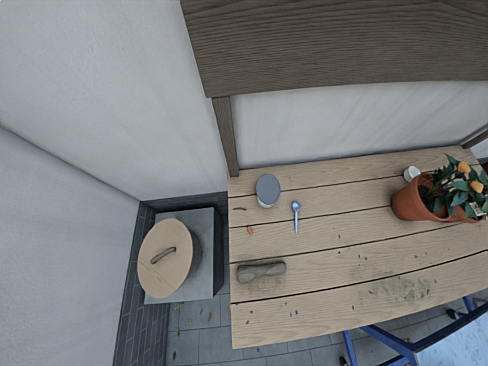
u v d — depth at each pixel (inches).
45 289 17.36
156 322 39.29
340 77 12.93
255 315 19.50
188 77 13.26
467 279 19.44
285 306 19.75
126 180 27.63
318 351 41.28
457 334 18.94
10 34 8.75
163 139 19.58
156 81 13.19
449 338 18.89
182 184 31.64
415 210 19.83
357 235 22.69
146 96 14.26
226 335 43.57
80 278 21.87
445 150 27.79
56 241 19.17
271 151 24.72
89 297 22.93
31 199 16.81
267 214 24.43
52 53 10.18
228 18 8.94
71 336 19.64
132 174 26.07
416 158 27.32
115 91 13.41
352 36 10.26
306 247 22.38
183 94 14.59
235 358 41.49
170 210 45.58
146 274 26.37
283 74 12.30
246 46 10.33
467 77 13.49
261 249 22.51
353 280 20.49
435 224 22.67
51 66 10.85
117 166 23.50
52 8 8.29
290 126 20.11
